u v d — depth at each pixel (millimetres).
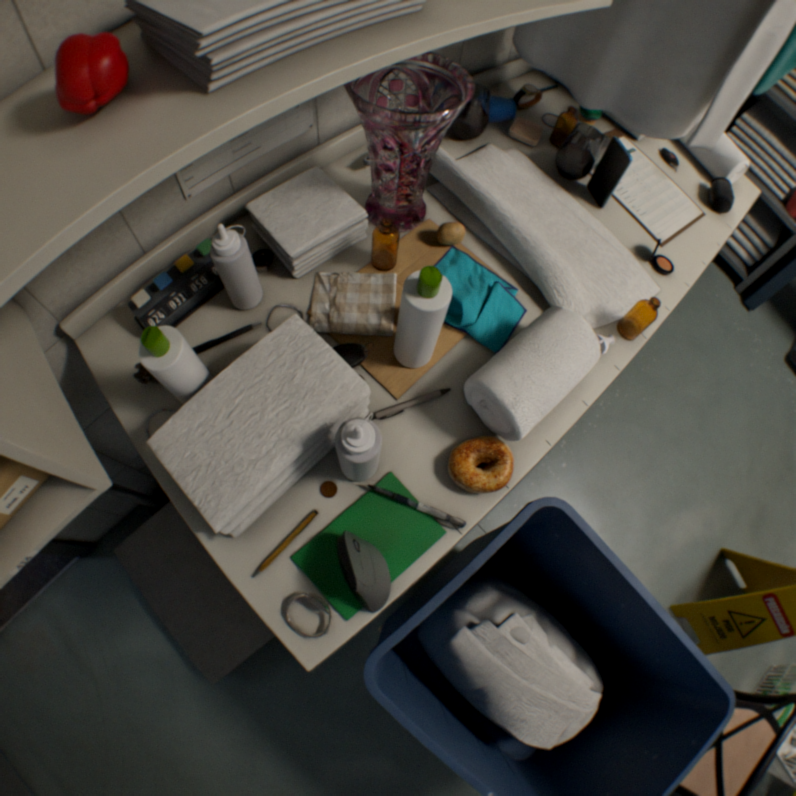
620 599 916
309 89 358
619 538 1576
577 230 861
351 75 375
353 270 810
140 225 699
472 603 1118
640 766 809
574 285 783
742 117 1445
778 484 1684
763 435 1757
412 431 723
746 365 1869
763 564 1272
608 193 864
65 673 1258
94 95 304
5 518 475
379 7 375
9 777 987
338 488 688
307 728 1299
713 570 1548
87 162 311
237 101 339
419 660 1264
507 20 432
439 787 1250
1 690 1180
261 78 351
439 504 690
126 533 1461
